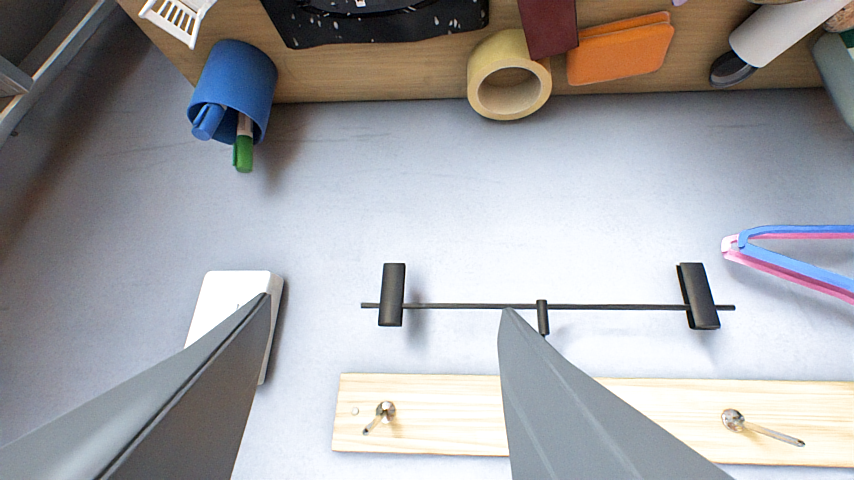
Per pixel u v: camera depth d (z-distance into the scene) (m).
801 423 0.334
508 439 0.098
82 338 0.420
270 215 0.468
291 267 0.438
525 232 0.438
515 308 0.354
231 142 0.466
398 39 0.411
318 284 0.428
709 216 0.432
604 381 0.357
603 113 0.499
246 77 0.424
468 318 0.402
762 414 0.338
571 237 0.432
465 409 0.355
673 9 0.394
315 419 0.372
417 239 0.443
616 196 0.449
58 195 0.500
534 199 0.454
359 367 0.389
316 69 0.476
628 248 0.423
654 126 0.486
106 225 0.477
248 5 0.398
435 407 0.357
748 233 0.353
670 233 0.427
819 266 0.401
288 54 0.456
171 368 0.065
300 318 0.414
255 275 0.400
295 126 0.523
